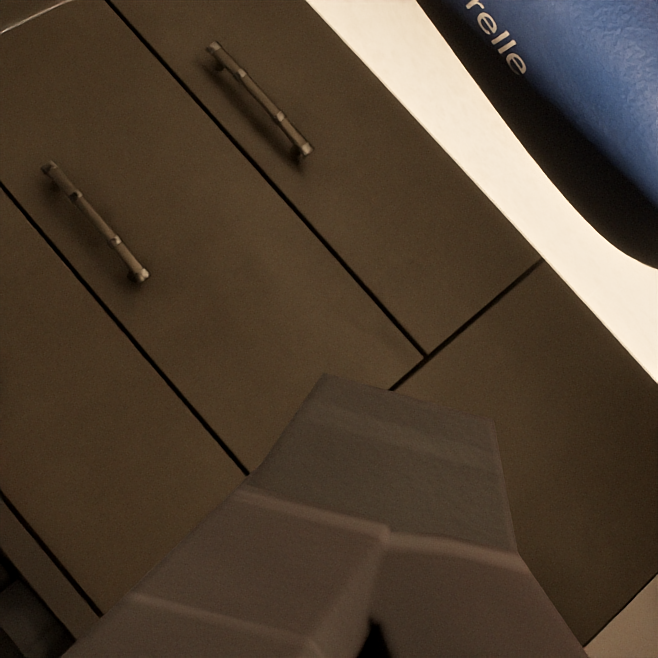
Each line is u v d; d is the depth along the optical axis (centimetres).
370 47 45.7
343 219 159.7
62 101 159.0
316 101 163.5
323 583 6.8
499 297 161.9
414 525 7.7
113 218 155.8
